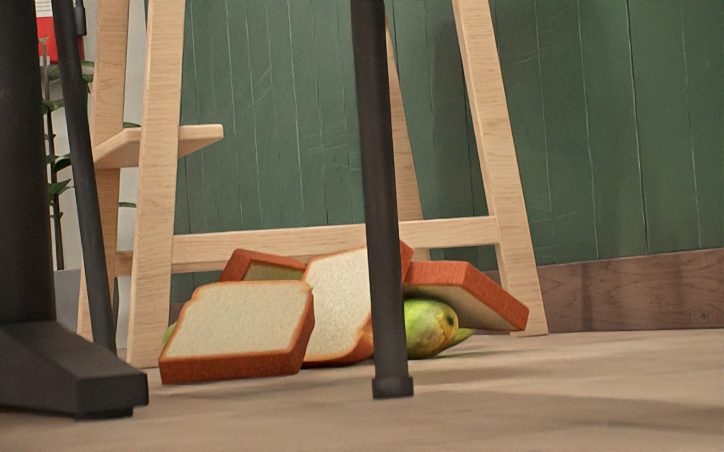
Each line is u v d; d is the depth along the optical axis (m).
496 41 2.593
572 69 2.393
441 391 1.144
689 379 1.081
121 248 4.206
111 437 0.942
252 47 3.565
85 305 2.570
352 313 1.739
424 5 2.811
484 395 1.069
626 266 2.286
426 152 2.833
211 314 1.662
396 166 2.724
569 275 2.423
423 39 2.823
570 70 2.398
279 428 0.909
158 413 1.143
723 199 2.085
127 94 4.239
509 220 2.362
